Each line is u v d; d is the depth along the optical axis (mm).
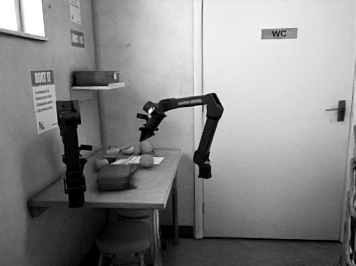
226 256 2175
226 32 2108
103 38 2180
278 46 2099
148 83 2218
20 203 1320
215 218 2384
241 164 2283
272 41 2096
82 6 1975
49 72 1561
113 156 2040
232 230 2393
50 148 1572
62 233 1703
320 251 2217
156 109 1649
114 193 1426
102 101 2271
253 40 2105
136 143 2314
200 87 2183
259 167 2277
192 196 2362
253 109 2197
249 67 2142
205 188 2343
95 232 2206
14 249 1279
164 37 2146
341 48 2070
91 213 2130
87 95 2043
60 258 1680
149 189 1468
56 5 1634
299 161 2244
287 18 2060
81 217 1960
